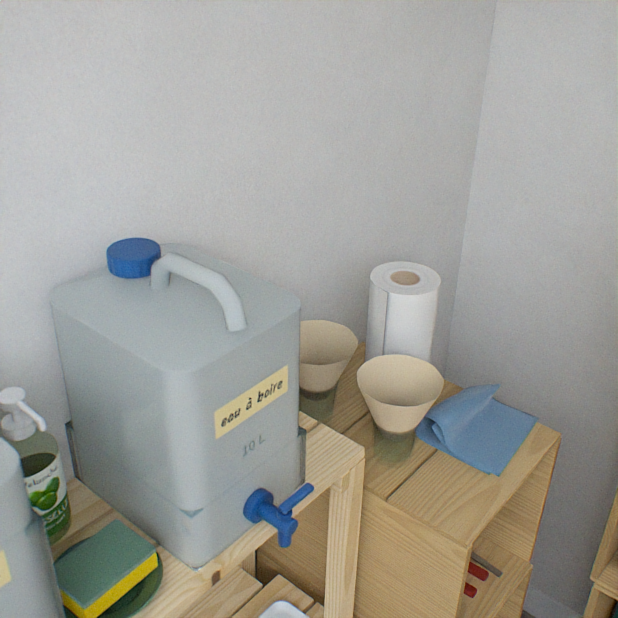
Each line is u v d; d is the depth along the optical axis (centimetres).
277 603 124.0
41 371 89.6
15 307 83.7
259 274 115.2
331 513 107.9
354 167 124.7
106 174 86.9
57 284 87.0
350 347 118.7
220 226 104.7
